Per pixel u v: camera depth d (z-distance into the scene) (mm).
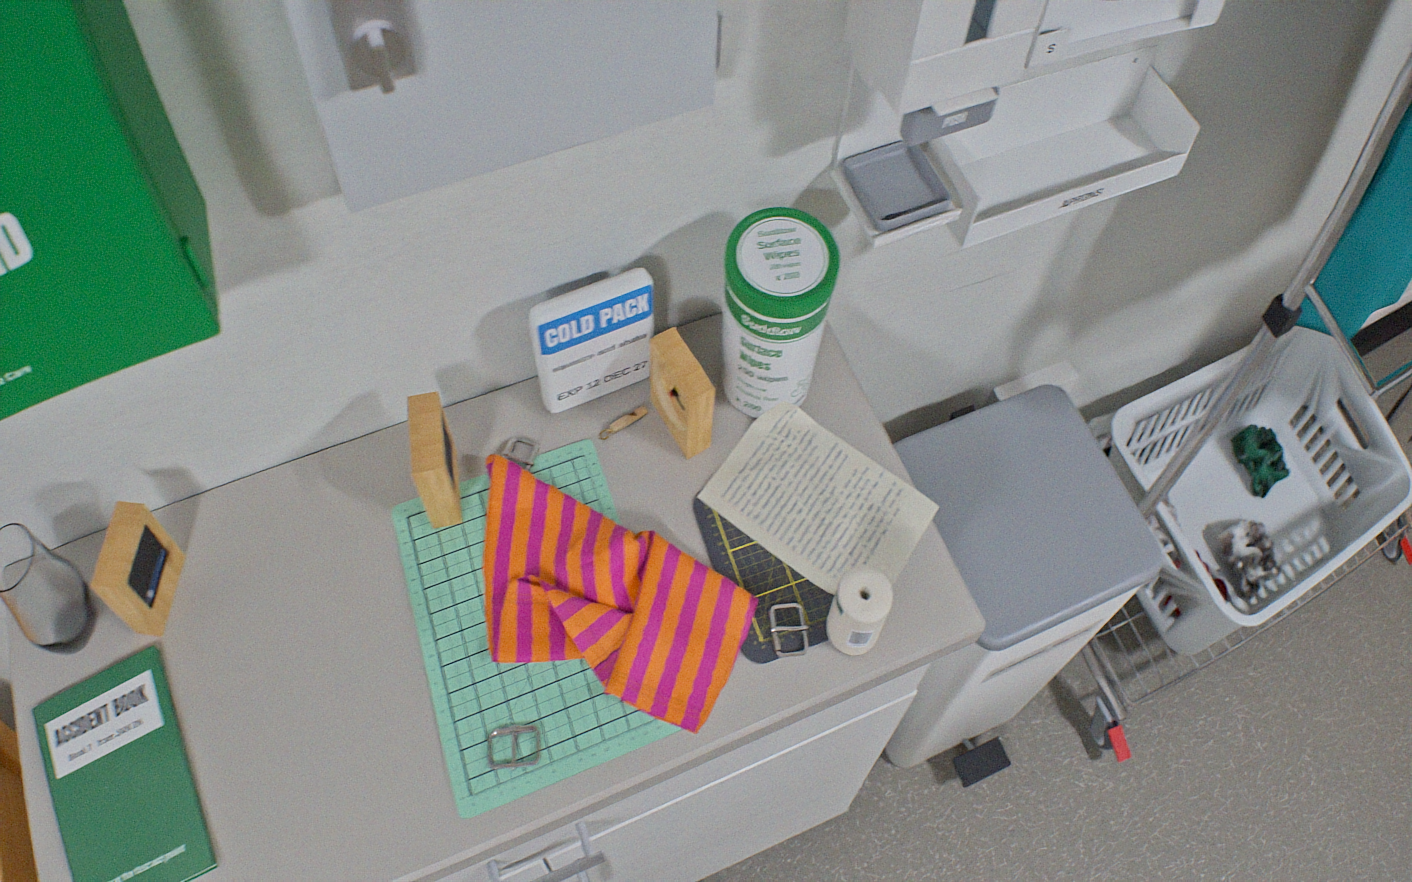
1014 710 1776
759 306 921
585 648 935
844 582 898
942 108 841
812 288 925
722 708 923
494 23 665
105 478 953
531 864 1067
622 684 910
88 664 931
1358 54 1264
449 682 929
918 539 1007
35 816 852
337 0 593
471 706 918
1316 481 1906
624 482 1035
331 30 621
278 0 670
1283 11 1122
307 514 1013
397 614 963
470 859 870
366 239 865
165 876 829
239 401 952
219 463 1008
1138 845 1735
